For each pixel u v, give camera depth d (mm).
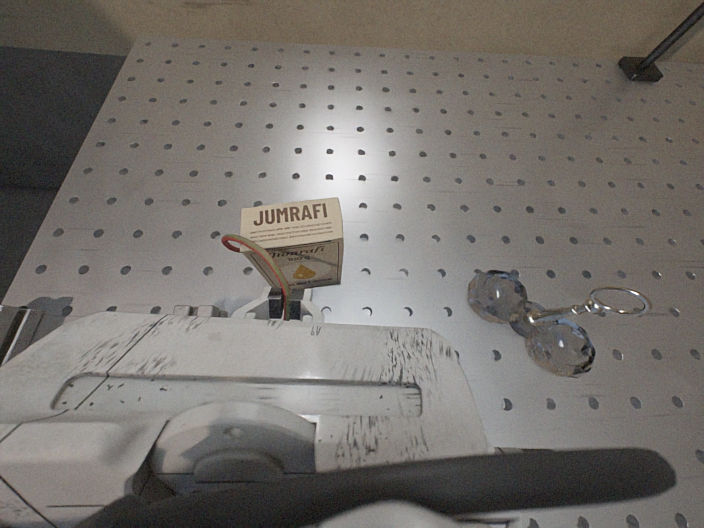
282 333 131
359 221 349
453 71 484
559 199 380
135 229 329
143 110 409
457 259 335
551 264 338
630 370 292
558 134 434
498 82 478
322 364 116
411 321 301
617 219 371
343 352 124
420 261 331
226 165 375
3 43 599
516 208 370
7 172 1053
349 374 113
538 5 490
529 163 404
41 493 76
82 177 355
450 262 332
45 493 76
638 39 532
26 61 635
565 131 436
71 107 751
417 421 97
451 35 541
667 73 514
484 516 85
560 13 499
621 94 481
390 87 458
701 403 282
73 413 87
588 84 488
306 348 124
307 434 86
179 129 397
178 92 428
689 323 316
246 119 412
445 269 328
